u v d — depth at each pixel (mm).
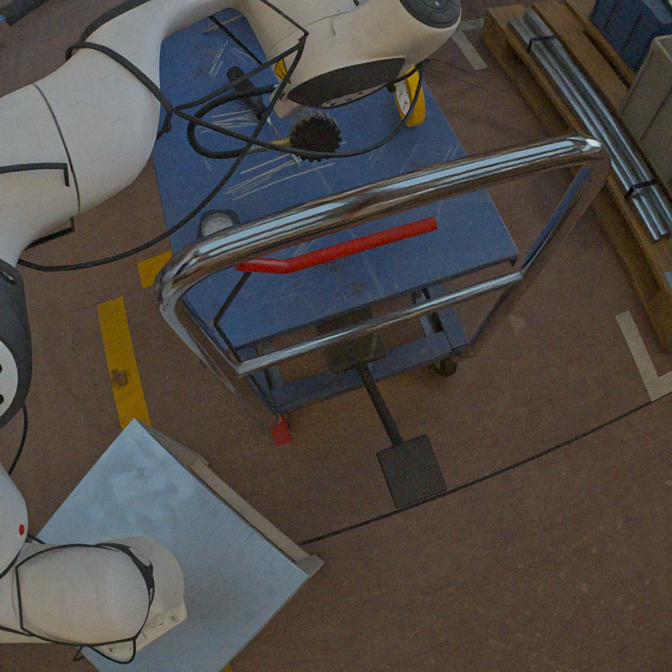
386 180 421
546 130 1635
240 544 850
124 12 372
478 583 1236
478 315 1451
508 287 793
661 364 1393
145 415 1386
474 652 1178
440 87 1702
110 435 1371
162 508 869
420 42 465
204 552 846
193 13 423
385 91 976
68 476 1336
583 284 1472
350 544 1278
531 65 1556
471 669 1164
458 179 421
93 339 1456
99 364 1433
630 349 1408
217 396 1400
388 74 489
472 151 1616
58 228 1576
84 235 1563
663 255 1340
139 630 521
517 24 1581
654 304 1385
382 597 1234
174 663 782
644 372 1386
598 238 1517
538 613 1202
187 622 807
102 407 1395
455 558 1259
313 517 1301
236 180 920
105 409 1394
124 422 1381
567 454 1328
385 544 1276
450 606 1220
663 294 1329
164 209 907
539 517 1281
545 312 1449
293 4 442
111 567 498
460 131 1641
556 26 1624
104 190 379
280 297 850
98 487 880
